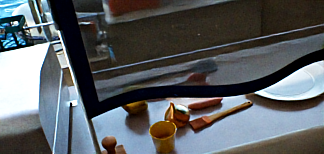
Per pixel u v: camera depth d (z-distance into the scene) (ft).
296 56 2.129
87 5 1.716
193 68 1.963
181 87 2.055
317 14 2.062
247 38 1.842
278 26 1.889
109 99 2.030
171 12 1.798
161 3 1.780
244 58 1.906
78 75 1.851
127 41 1.895
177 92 2.081
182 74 2.001
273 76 2.060
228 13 1.753
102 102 2.013
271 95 3.250
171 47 1.915
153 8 1.801
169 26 1.845
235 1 1.720
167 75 2.022
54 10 1.640
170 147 2.771
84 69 1.857
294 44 2.060
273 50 1.954
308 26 2.071
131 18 1.830
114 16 1.803
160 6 1.790
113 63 1.933
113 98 2.040
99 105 2.011
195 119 3.088
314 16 2.058
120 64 1.953
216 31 1.812
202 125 3.008
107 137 2.671
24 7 12.429
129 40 1.895
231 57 1.895
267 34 1.873
